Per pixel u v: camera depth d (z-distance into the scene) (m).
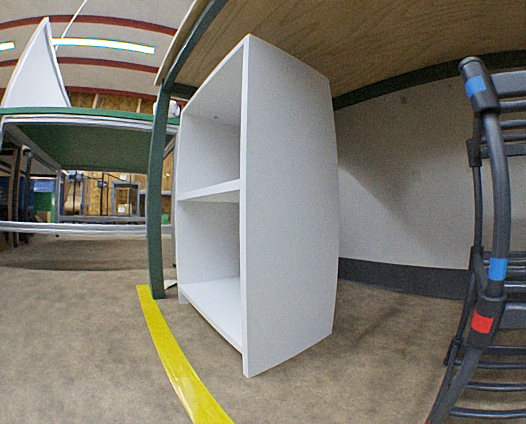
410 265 0.595
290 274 0.348
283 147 0.349
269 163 0.329
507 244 0.070
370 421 0.153
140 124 0.938
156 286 0.608
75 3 1.218
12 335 0.164
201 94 0.514
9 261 0.533
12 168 0.818
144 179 4.697
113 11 1.733
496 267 0.075
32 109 0.546
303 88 0.392
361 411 0.178
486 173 0.383
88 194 3.822
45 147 1.010
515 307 0.054
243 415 0.198
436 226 0.530
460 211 0.462
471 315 0.315
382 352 0.314
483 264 0.154
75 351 0.244
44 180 2.662
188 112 0.617
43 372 0.140
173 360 0.315
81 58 2.449
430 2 0.216
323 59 0.552
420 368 0.227
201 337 0.418
